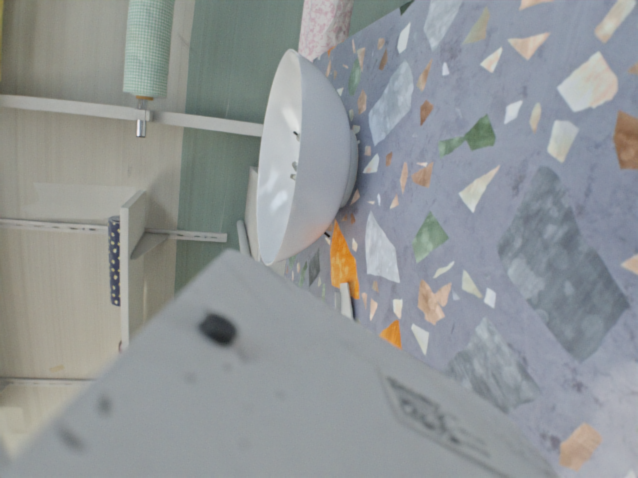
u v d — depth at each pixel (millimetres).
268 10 989
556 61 173
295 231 356
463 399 75
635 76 135
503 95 209
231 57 1001
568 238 164
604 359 142
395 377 61
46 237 1003
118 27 904
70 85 913
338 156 352
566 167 167
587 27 156
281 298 65
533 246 184
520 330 187
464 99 243
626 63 138
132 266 901
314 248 551
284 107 508
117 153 994
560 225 169
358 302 389
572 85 164
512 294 195
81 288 1071
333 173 351
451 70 258
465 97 242
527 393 179
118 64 930
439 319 256
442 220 260
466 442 52
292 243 371
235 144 1074
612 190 145
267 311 55
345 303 401
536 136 185
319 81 348
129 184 1026
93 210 1019
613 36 143
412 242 297
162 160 1032
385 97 358
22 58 861
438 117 271
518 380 185
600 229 149
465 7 244
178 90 990
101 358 1150
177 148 1034
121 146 992
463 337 230
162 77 816
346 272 426
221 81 1013
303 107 320
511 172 201
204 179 1079
